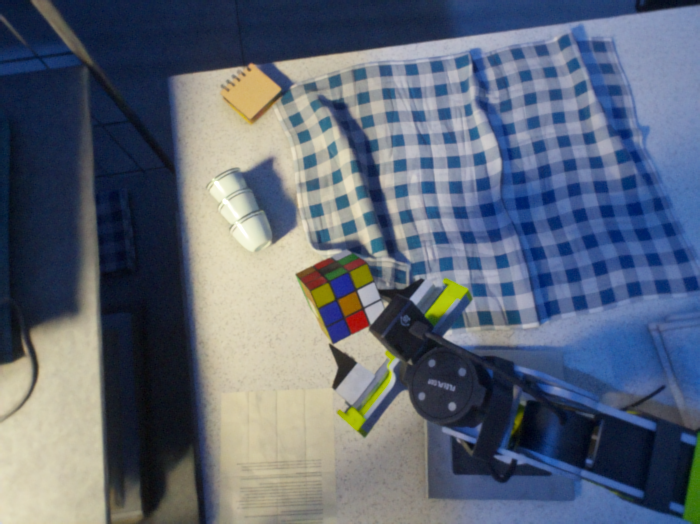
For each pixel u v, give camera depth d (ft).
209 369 2.663
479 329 2.724
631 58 3.133
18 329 2.310
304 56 6.463
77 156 2.511
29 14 6.554
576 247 2.841
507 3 6.688
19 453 2.187
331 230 2.840
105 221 3.755
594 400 1.451
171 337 3.607
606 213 2.886
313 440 2.586
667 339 2.523
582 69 3.023
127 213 3.782
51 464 2.178
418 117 3.016
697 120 3.039
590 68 3.109
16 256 2.389
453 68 3.086
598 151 2.958
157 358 3.571
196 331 2.708
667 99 3.070
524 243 2.841
